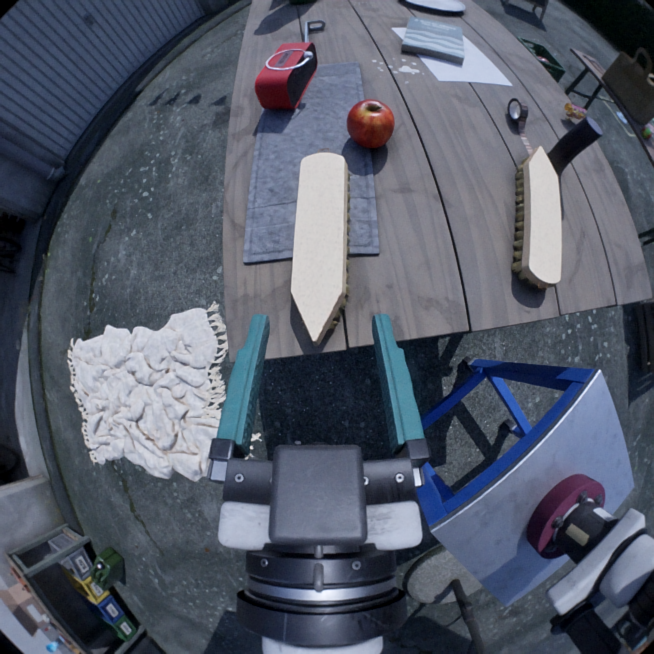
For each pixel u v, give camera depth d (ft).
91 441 3.740
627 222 0.881
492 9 3.813
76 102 3.773
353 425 3.327
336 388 3.388
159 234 3.880
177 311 3.706
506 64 1.044
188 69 4.408
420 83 1.071
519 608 2.556
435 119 1.042
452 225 0.994
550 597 0.469
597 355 2.985
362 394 3.350
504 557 0.986
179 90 4.307
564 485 0.947
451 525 1.056
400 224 1.016
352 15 1.198
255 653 2.986
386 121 0.863
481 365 2.644
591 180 0.927
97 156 4.449
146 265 3.856
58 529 3.292
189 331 3.583
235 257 1.073
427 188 1.018
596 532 0.583
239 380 0.471
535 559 0.947
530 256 0.843
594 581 0.386
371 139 0.930
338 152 1.056
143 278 3.840
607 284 0.888
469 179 1.001
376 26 1.157
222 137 3.937
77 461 3.780
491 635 2.507
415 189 1.022
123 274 3.909
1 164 2.401
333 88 1.100
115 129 4.482
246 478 0.314
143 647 2.578
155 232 3.893
